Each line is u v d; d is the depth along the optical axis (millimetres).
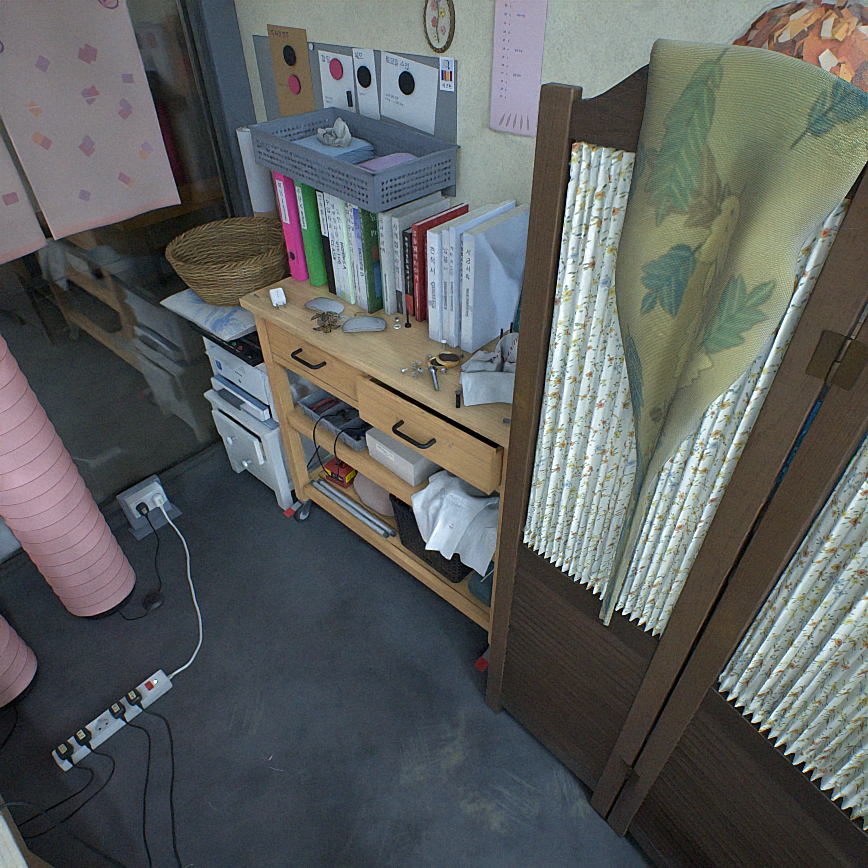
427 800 1505
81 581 1785
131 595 1976
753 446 705
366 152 1567
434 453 1349
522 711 1533
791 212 543
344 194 1370
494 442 1327
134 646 1847
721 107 557
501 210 1356
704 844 1137
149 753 1599
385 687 1733
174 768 1574
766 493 721
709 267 643
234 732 1642
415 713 1674
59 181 1595
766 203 545
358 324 1510
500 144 1385
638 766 1229
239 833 1457
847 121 505
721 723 955
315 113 1610
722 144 573
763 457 702
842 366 591
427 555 1814
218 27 1743
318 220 1620
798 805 888
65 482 1622
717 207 609
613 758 1294
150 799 1518
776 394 655
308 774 1557
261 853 1424
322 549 2126
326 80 1643
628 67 1120
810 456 656
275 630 1881
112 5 1500
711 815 1075
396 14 1400
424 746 1605
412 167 1346
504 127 1346
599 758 1350
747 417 701
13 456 1474
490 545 1474
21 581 2025
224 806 1503
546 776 1543
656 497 863
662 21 1046
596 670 1189
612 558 996
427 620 1900
